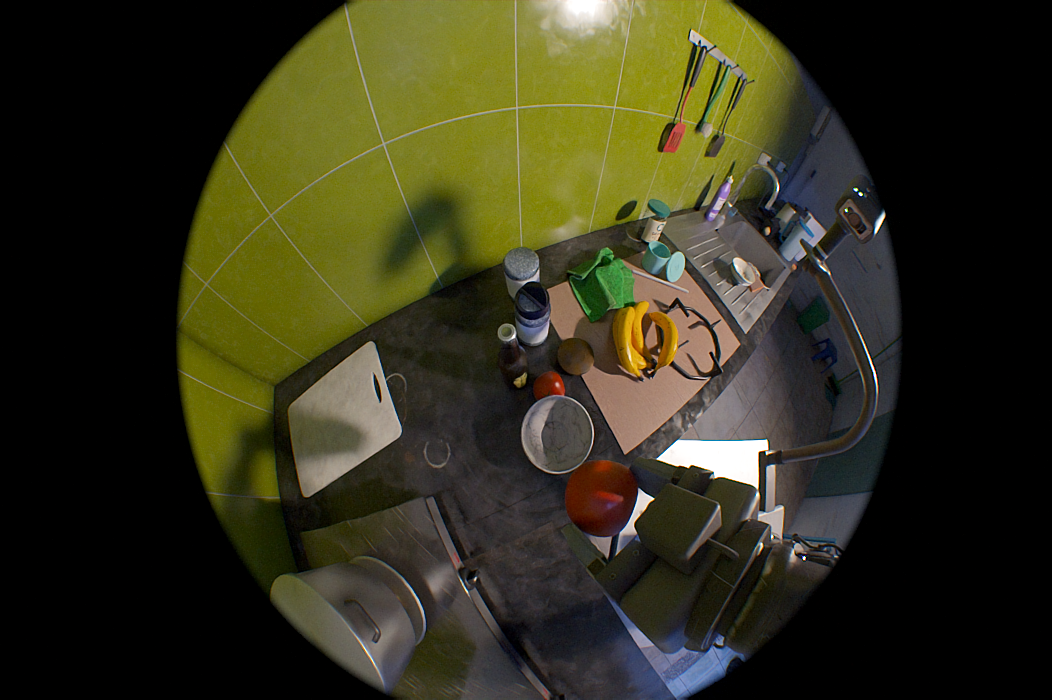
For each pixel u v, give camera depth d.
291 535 0.248
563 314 0.554
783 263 0.765
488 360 0.499
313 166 0.198
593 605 0.273
